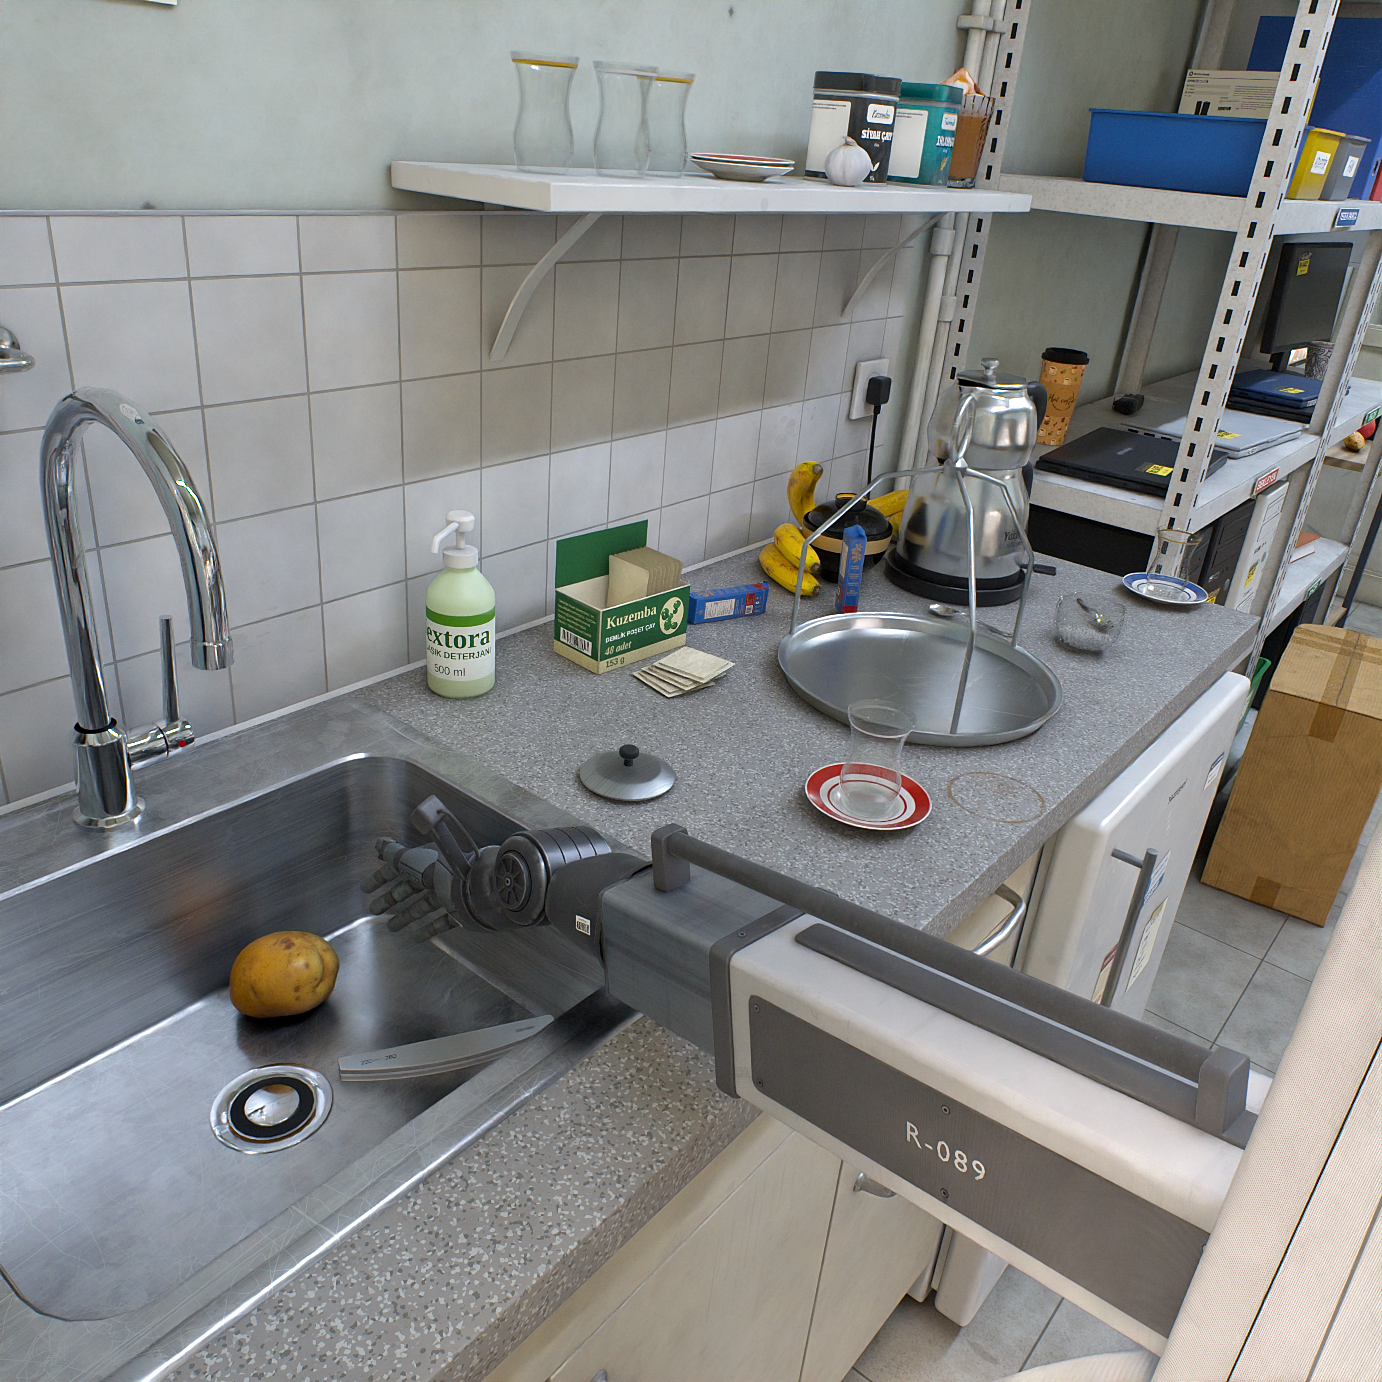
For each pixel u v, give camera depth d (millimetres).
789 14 1348
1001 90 1720
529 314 1181
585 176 1025
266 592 1048
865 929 597
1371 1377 202
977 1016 554
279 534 1038
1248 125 1595
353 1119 889
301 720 1092
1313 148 1744
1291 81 1489
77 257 830
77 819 910
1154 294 2505
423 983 1032
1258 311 3200
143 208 863
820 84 1318
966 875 953
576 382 1266
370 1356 550
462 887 860
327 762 1029
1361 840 2829
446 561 1118
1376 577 4376
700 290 1376
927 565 1519
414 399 1104
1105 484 1866
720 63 1286
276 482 1018
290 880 1028
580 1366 765
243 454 984
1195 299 2864
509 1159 659
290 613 1076
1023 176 1753
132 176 849
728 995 631
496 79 1065
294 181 947
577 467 1313
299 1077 922
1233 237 2934
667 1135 684
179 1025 963
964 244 1858
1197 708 1459
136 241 858
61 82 793
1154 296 2506
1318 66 1483
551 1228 621
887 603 1498
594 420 1309
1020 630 1450
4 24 757
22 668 899
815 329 1593
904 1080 545
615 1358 806
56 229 814
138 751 913
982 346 2032
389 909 1109
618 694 1201
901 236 1685
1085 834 1198
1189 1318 254
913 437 1867
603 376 1296
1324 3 1443
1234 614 1564
